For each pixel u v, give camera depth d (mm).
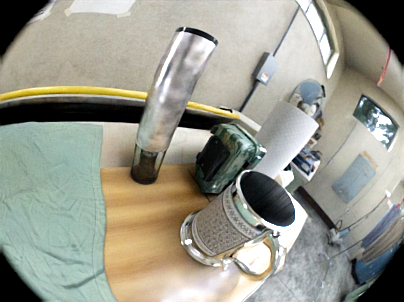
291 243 205
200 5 269
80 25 148
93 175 178
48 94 145
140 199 187
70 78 278
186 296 88
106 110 307
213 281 115
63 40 151
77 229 103
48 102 170
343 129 1638
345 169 1627
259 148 187
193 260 137
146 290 81
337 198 1704
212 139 226
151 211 179
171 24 313
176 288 95
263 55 570
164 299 77
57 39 129
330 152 1905
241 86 698
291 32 475
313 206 2116
